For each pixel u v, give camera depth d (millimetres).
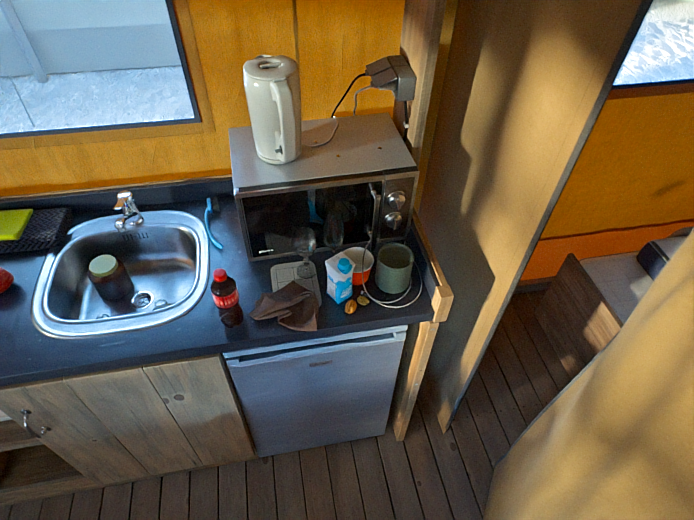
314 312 1195
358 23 1333
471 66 1271
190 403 1377
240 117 1485
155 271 1538
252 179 1208
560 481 894
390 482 1848
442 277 1256
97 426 1374
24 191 1536
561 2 880
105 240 1467
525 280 2478
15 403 1200
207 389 1335
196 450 1640
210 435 1569
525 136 1058
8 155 1431
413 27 1196
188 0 1210
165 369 1215
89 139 1442
